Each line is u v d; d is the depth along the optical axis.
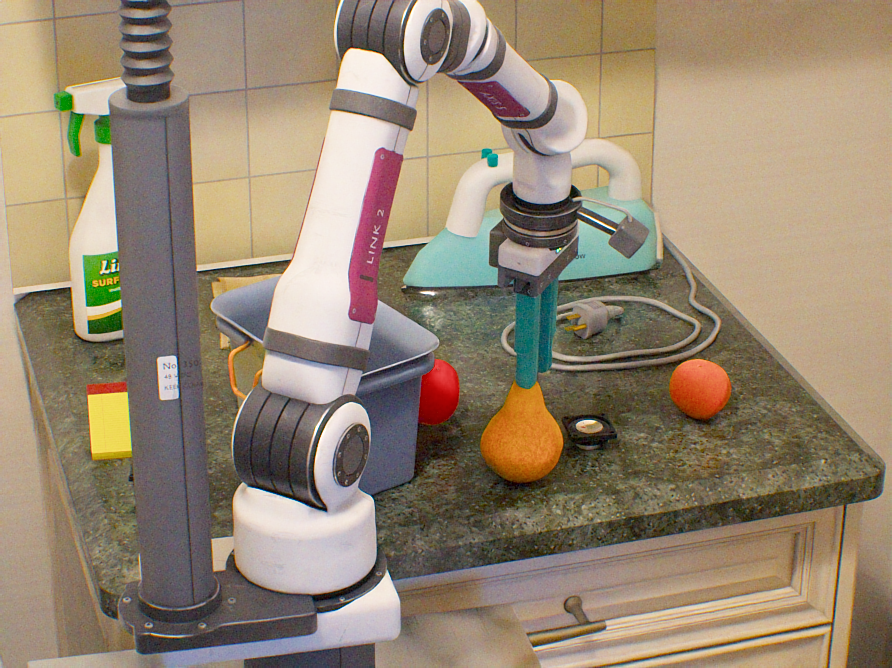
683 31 2.494
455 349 2.261
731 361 2.237
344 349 1.569
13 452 2.464
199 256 2.423
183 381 1.495
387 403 1.952
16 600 2.543
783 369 2.221
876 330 2.745
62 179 2.339
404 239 2.489
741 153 2.582
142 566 1.568
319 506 1.588
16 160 2.314
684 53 2.506
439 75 2.419
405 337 1.992
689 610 2.100
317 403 1.573
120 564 1.888
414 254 2.474
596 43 2.458
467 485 2.013
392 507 1.977
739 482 2.026
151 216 1.438
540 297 1.924
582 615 2.025
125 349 1.496
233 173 2.395
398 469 1.997
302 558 1.591
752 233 2.632
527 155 1.848
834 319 2.719
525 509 1.976
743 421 2.122
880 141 2.632
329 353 1.562
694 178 2.577
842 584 2.138
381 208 1.587
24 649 2.573
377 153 1.569
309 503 1.588
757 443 2.083
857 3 2.545
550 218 1.859
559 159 1.860
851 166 2.634
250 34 2.335
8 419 2.445
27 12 2.251
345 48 1.581
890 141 2.636
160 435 1.507
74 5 2.264
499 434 1.987
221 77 2.345
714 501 2.010
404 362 1.925
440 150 2.456
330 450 1.566
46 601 2.555
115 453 2.051
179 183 1.438
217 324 2.026
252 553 1.605
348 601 1.609
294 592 1.603
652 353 2.247
